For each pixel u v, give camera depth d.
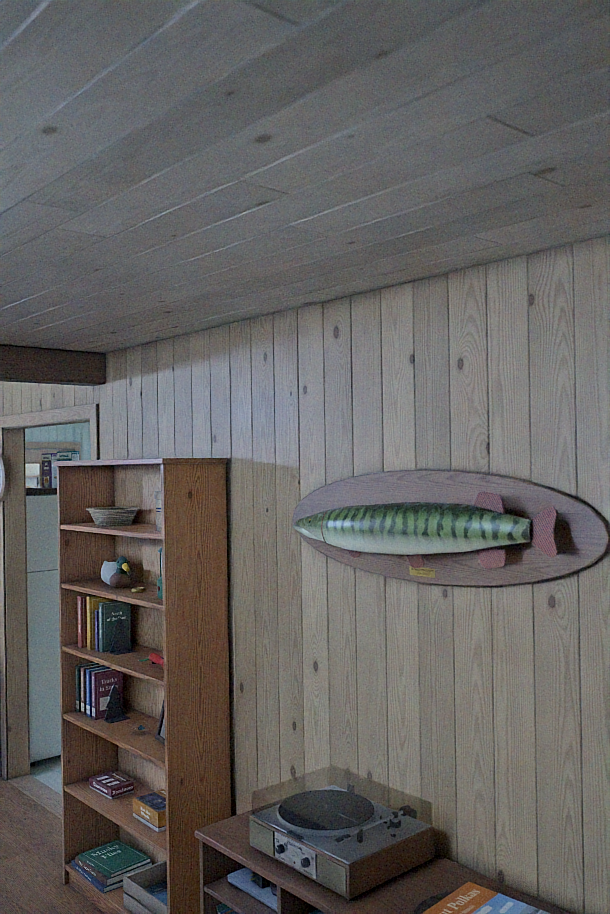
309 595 2.885
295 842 2.319
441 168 1.554
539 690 2.195
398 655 2.573
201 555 3.131
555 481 2.154
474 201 1.753
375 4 0.995
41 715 5.169
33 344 3.672
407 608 2.543
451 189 1.674
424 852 2.358
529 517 2.186
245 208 1.777
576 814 2.117
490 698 2.314
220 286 2.545
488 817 2.322
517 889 2.253
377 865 2.232
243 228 1.927
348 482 2.700
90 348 3.822
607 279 2.040
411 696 2.534
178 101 1.251
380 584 2.628
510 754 2.266
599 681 2.065
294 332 2.933
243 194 1.685
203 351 3.360
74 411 4.204
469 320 2.357
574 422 2.111
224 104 1.264
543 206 1.797
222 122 1.330
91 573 3.784
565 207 1.806
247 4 0.991
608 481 2.043
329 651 2.810
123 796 3.552
